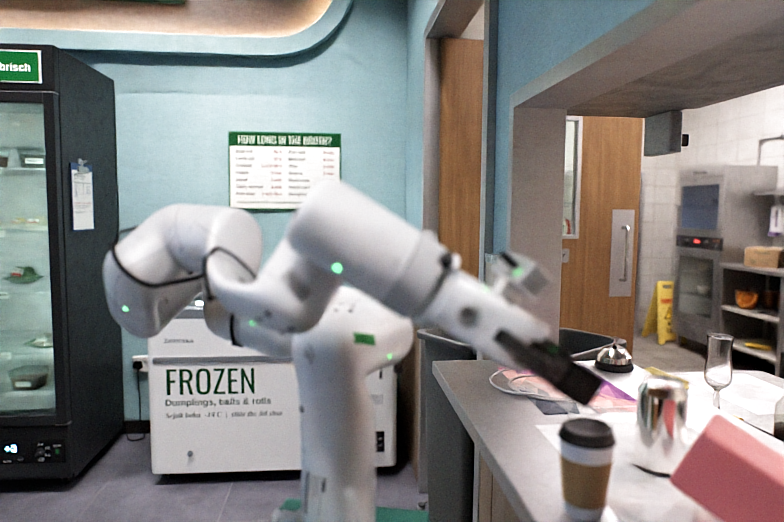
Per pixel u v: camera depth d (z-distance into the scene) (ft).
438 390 6.318
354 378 2.087
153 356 8.287
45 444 8.101
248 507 7.911
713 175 15.725
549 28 3.478
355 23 10.245
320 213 1.498
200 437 8.460
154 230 2.200
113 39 9.644
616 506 2.207
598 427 2.132
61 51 7.890
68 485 8.452
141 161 10.049
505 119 4.387
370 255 1.518
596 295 8.319
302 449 2.203
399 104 10.452
